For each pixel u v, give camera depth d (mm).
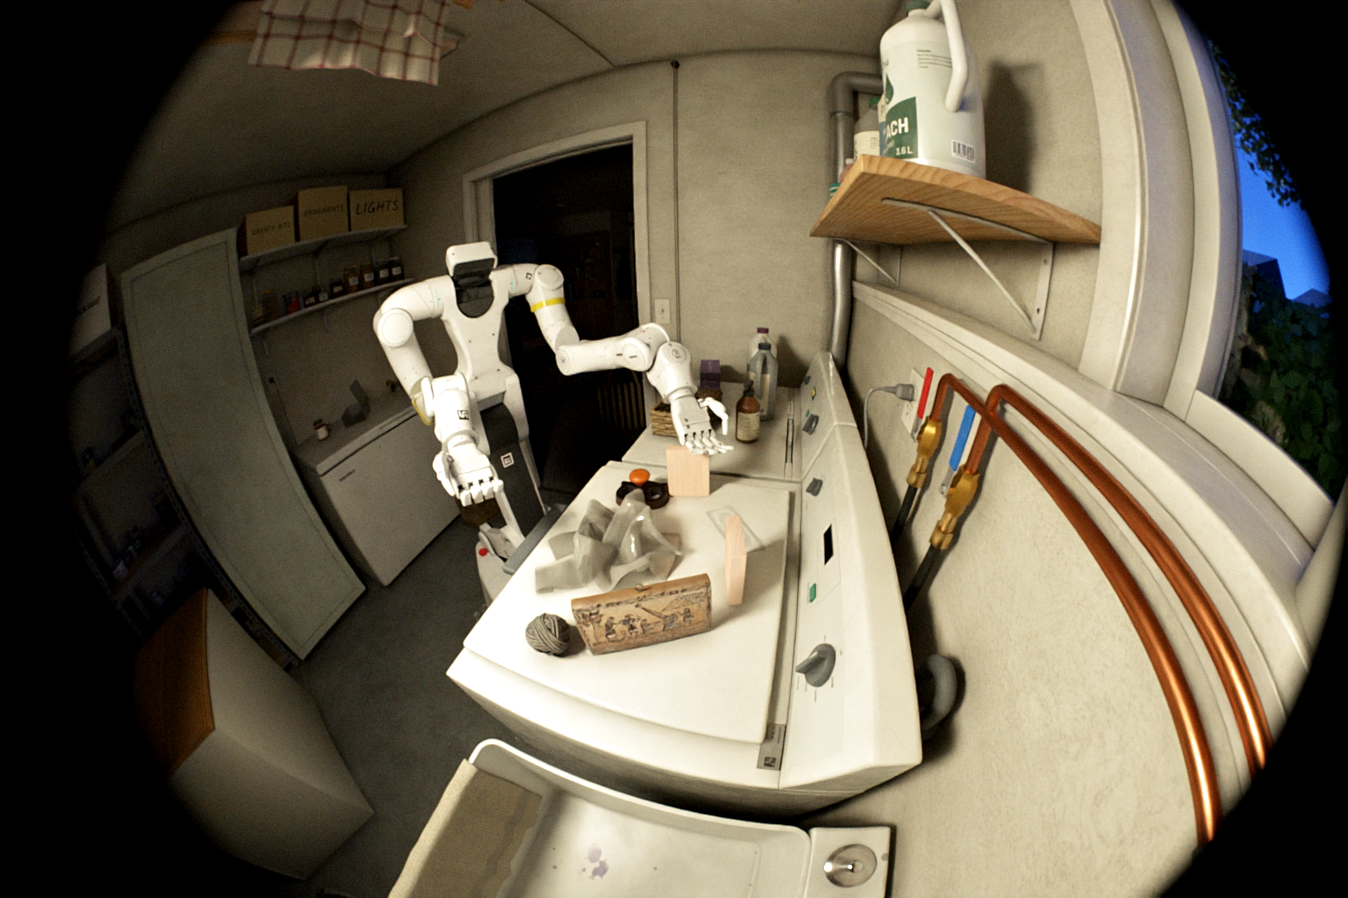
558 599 551
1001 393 282
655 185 1300
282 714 414
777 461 984
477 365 871
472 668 427
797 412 1272
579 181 3172
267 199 655
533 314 7639
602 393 3017
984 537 334
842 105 907
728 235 1351
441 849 188
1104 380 220
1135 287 159
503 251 10229
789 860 268
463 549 1810
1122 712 77
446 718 933
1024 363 263
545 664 439
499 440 995
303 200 797
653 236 1413
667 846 402
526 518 1123
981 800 160
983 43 242
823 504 668
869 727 247
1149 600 93
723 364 1629
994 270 449
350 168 1077
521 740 937
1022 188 318
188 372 360
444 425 556
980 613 304
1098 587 146
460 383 635
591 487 842
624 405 3097
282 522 873
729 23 723
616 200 4621
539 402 3800
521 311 7253
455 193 1439
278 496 861
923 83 215
